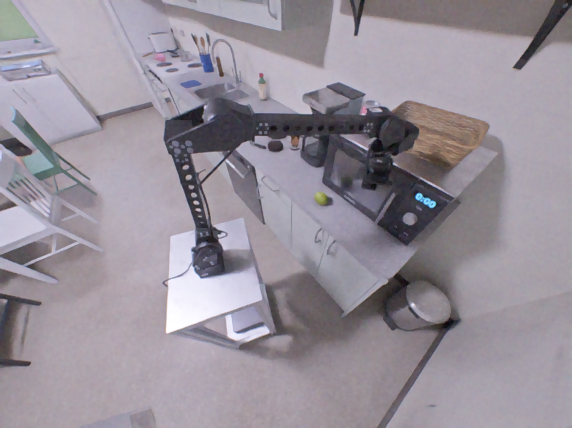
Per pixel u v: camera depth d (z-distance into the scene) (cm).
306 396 118.3
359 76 103.0
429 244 120.5
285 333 138.8
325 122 41.1
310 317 145.0
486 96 70.9
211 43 208.1
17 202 124.7
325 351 132.1
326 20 98.2
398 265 74.9
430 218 64.3
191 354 131.8
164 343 135.8
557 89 58.7
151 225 198.7
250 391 120.0
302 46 121.3
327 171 93.8
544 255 80.2
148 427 105.8
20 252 181.0
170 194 225.9
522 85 63.4
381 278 73.5
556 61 56.6
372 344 134.3
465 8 64.7
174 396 118.9
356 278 96.8
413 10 74.6
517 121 68.0
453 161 62.6
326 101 87.0
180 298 65.9
